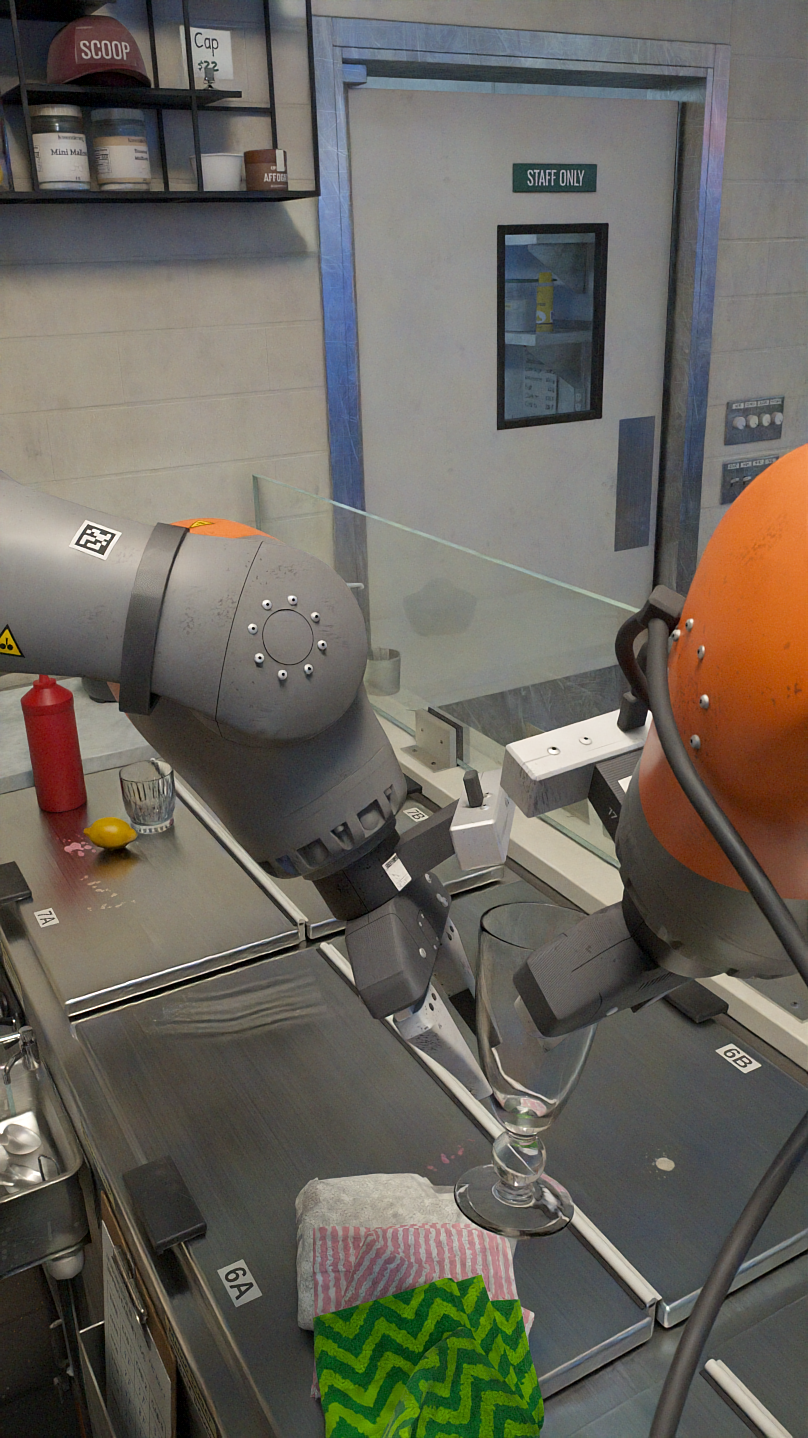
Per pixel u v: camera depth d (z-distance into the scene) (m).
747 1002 1.311
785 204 2.964
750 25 2.745
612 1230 1.030
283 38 2.239
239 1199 1.077
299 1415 0.874
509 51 2.463
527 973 0.493
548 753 0.496
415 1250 0.931
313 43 2.261
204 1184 1.096
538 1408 0.861
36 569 0.526
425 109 2.496
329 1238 0.938
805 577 0.298
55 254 2.162
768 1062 1.235
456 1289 0.899
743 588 0.318
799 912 0.362
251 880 1.632
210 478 2.446
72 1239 1.268
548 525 3.007
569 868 1.606
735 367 3.053
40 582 0.526
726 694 0.324
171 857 1.703
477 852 0.603
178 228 2.255
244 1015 1.340
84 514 0.545
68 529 0.536
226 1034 1.308
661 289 2.947
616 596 3.197
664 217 2.883
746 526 0.326
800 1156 0.349
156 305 2.280
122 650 0.530
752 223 2.931
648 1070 1.229
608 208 2.796
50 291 2.178
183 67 2.001
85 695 2.315
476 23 2.417
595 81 2.728
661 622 0.370
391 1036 1.296
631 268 2.882
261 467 2.494
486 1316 0.892
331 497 2.599
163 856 1.707
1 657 0.533
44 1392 1.898
